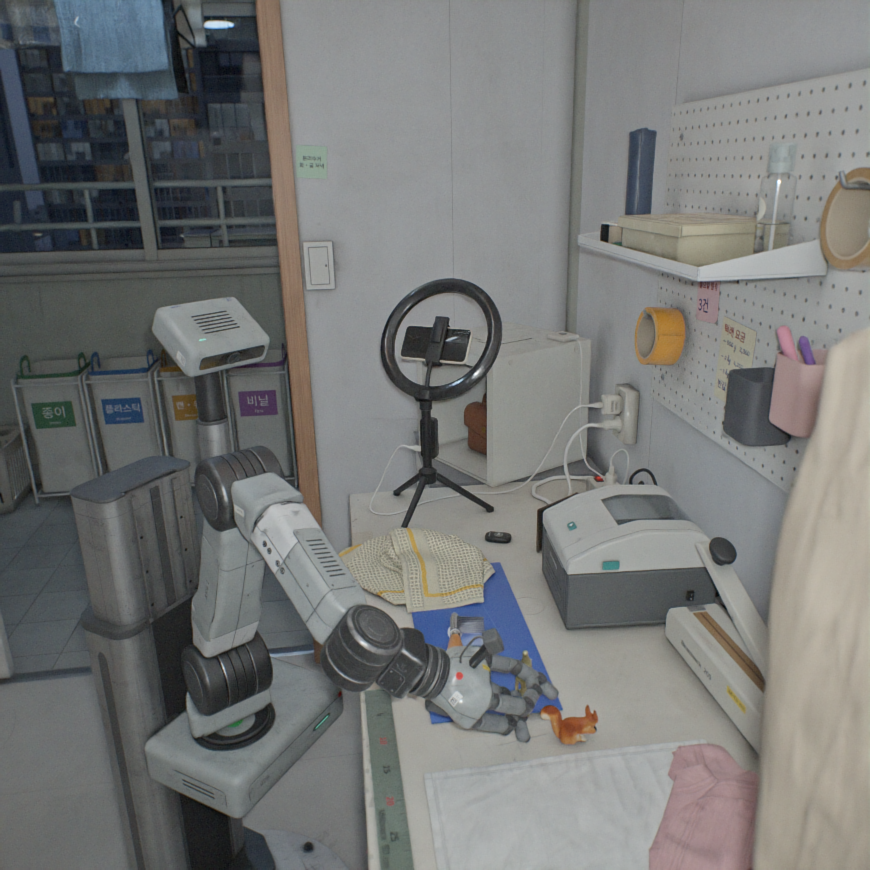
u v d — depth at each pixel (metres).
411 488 2.227
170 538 1.267
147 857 1.366
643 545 1.169
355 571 1.369
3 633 2.295
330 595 0.871
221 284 3.618
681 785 0.890
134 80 2.475
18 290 3.516
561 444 1.856
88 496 1.162
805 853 0.395
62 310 3.568
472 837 0.845
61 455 3.517
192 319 1.224
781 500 1.115
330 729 2.093
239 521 0.984
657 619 1.215
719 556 1.053
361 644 0.828
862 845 0.352
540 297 2.093
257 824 1.799
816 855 0.389
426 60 1.868
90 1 2.368
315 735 1.345
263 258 3.633
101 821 1.821
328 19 1.814
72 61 2.410
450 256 2.026
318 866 1.632
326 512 2.218
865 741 0.341
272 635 2.521
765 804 0.420
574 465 1.875
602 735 0.992
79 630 2.580
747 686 0.987
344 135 1.899
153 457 1.314
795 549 0.387
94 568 1.203
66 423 3.463
